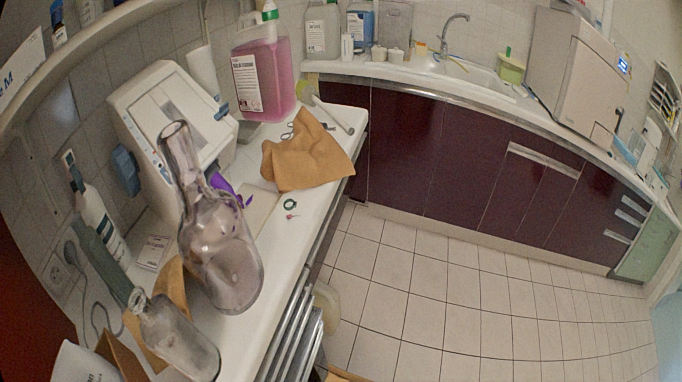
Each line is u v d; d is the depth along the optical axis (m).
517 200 1.050
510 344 0.912
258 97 0.599
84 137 0.221
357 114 0.671
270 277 0.328
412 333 1.059
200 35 0.504
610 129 0.516
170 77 0.307
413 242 1.443
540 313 0.973
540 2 0.779
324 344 1.044
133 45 0.302
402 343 1.029
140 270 0.312
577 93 0.580
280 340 0.325
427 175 1.220
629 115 0.605
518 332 0.943
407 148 1.181
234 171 0.508
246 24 0.680
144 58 0.346
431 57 1.171
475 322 1.045
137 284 0.290
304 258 0.384
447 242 1.424
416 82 0.957
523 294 1.089
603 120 0.531
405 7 0.916
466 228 1.302
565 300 0.965
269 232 0.386
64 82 0.134
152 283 0.298
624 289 0.745
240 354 0.248
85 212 0.197
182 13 0.416
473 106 0.918
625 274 0.717
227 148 0.353
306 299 0.419
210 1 0.496
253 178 0.487
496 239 1.301
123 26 0.223
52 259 0.130
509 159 0.961
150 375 0.194
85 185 0.203
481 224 1.240
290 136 0.596
